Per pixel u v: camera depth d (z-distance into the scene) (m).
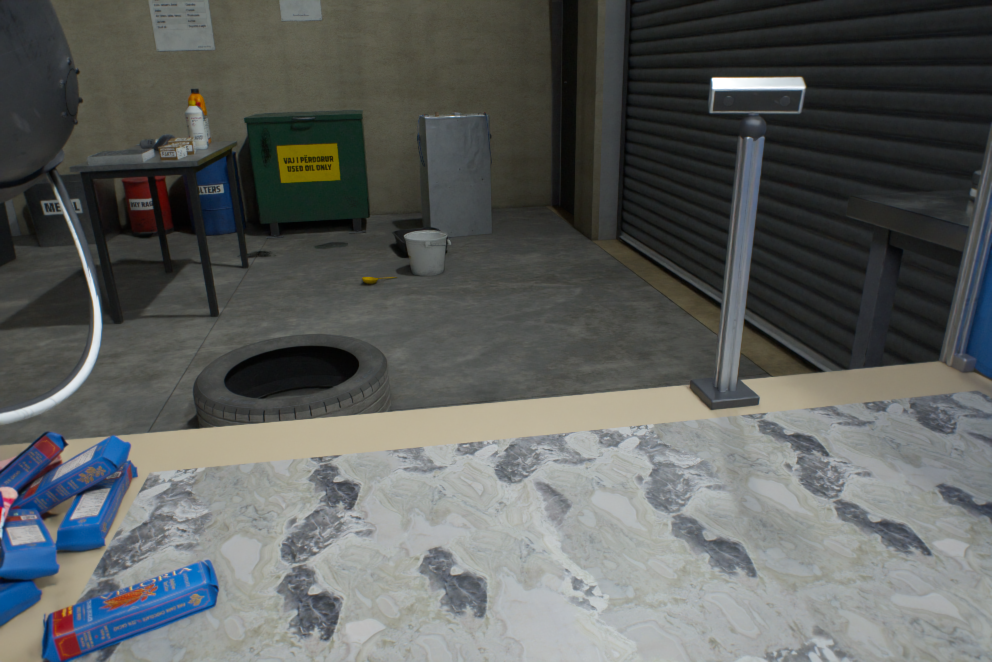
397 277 3.906
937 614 0.471
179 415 2.354
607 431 0.727
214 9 4.939
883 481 0.627
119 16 4.847
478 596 0.501
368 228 5.168
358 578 0.521
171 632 0.471
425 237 4.056
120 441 0.603
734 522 0.576
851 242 2.361
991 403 0.766
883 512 0.583
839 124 2.352
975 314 0.856
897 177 2.103
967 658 0.434
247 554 0.549
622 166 4.453
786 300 2.763
